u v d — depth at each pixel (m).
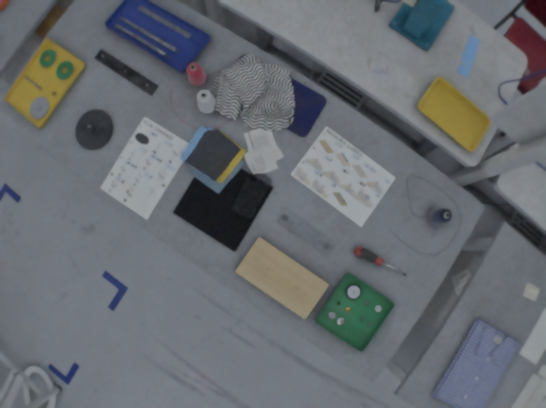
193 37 1.556
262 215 1.507
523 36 1.884
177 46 1.553
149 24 1.561
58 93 1.538
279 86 1.536
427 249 1.500
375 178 1.519
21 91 1.539
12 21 1.570
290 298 1.463
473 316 1.480
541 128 1.135
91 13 1.569
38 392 2.010
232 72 1.513
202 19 1.566
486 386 1.425
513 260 1.497
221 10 1.844
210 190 1.509
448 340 1.473
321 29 1.585
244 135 1.528
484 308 1.482
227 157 1.492
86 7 1.572
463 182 1.791
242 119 1.533
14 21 1.570
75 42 1.559
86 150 1.522
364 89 1.570
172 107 1.536
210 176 1.486
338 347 1.471
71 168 1.517
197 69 1.440
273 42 2.323
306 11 1.591
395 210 1.510
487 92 1.571
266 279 1.468
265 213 1.507
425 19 1.413
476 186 2.265
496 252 1.500
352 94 2.265
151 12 1.555
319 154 1.524
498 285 1.489
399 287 1.488
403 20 1.571
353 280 1.487
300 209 1.509
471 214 1.511
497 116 1.262
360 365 1.465
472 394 1.423
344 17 1.590
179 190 1.512
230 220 1.501
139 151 1.522
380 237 1.502
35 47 2.086
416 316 1.480
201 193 1.508
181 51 1.551
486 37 1.592
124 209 1.505
